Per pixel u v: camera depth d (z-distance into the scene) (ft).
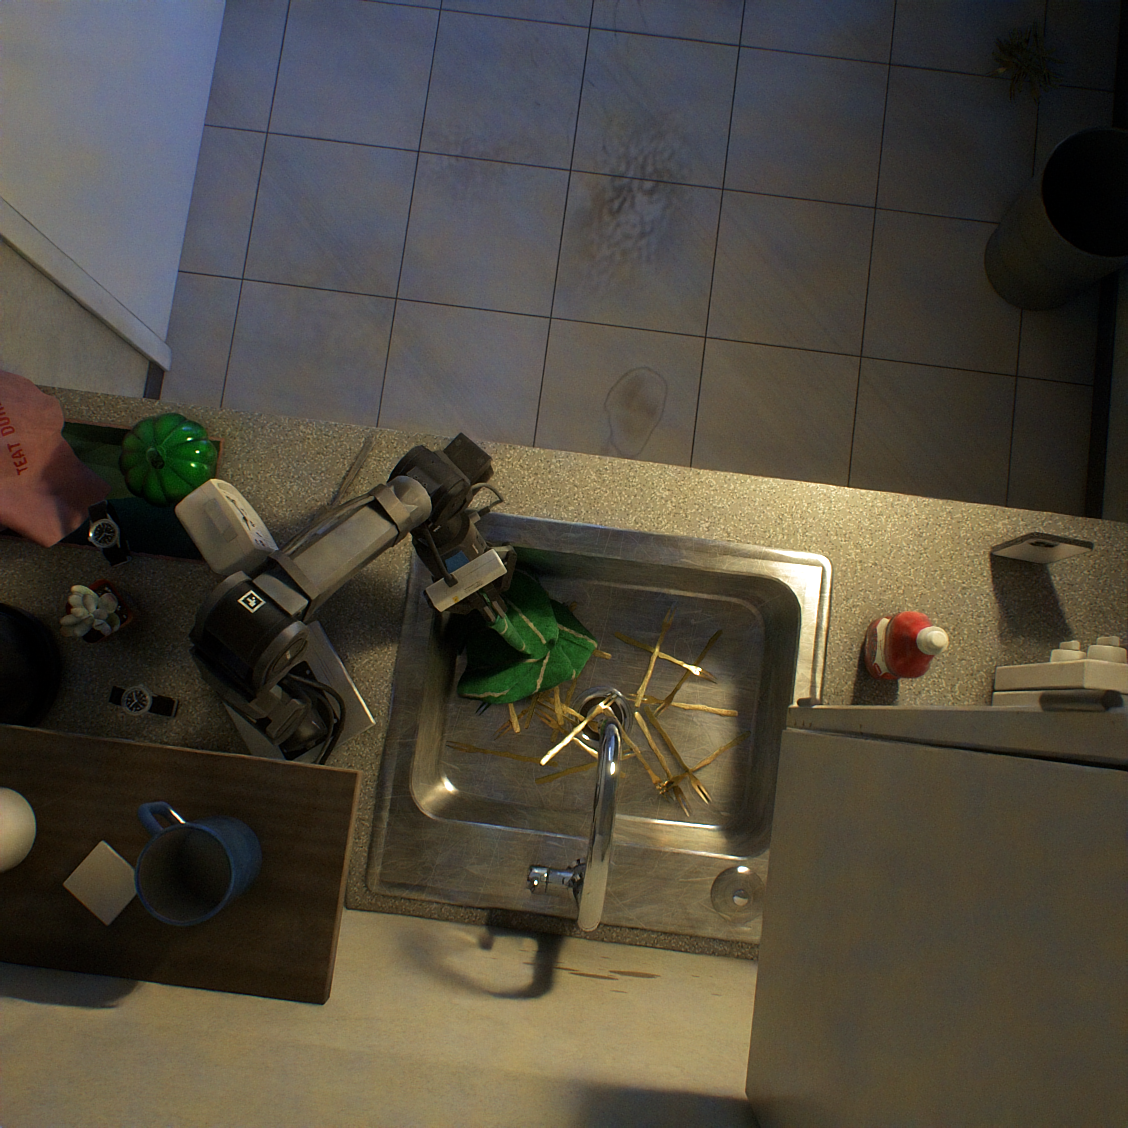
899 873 1.838
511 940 4.405
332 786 3.306
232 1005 3.118
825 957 2.245
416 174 8.094
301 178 8.086
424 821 4.636
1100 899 1.160
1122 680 3.853
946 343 7.961
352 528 3.679
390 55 8.206
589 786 5.213
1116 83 8.174
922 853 1.736
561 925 4.595
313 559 3.531
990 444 7.871
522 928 4.593
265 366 7.914
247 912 3.260
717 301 7.989
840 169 8.116
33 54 5.759
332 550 3.586
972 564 4.787
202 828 2.991
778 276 8.014
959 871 1.569
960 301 8.000
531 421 7.876
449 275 8.003
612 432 7.868
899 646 4.257
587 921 3.601
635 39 8.232
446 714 5.245
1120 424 7.476
